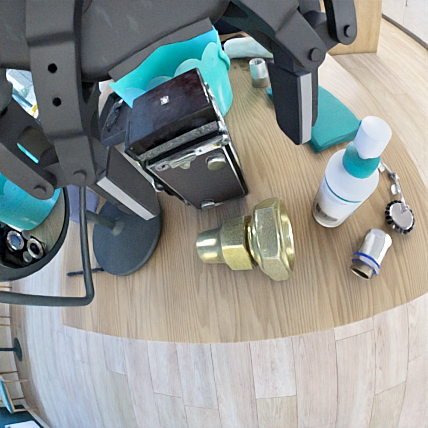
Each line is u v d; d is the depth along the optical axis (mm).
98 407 873
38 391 1097
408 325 522
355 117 205
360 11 718
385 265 156
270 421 589
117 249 267
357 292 160
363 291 158
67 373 1059
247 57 347
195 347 865
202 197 220
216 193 218
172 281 239
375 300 149
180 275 238
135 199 82
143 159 154
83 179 61
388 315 592
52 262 1523
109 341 1039
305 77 56
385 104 896
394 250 156
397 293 140
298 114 70
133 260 255
